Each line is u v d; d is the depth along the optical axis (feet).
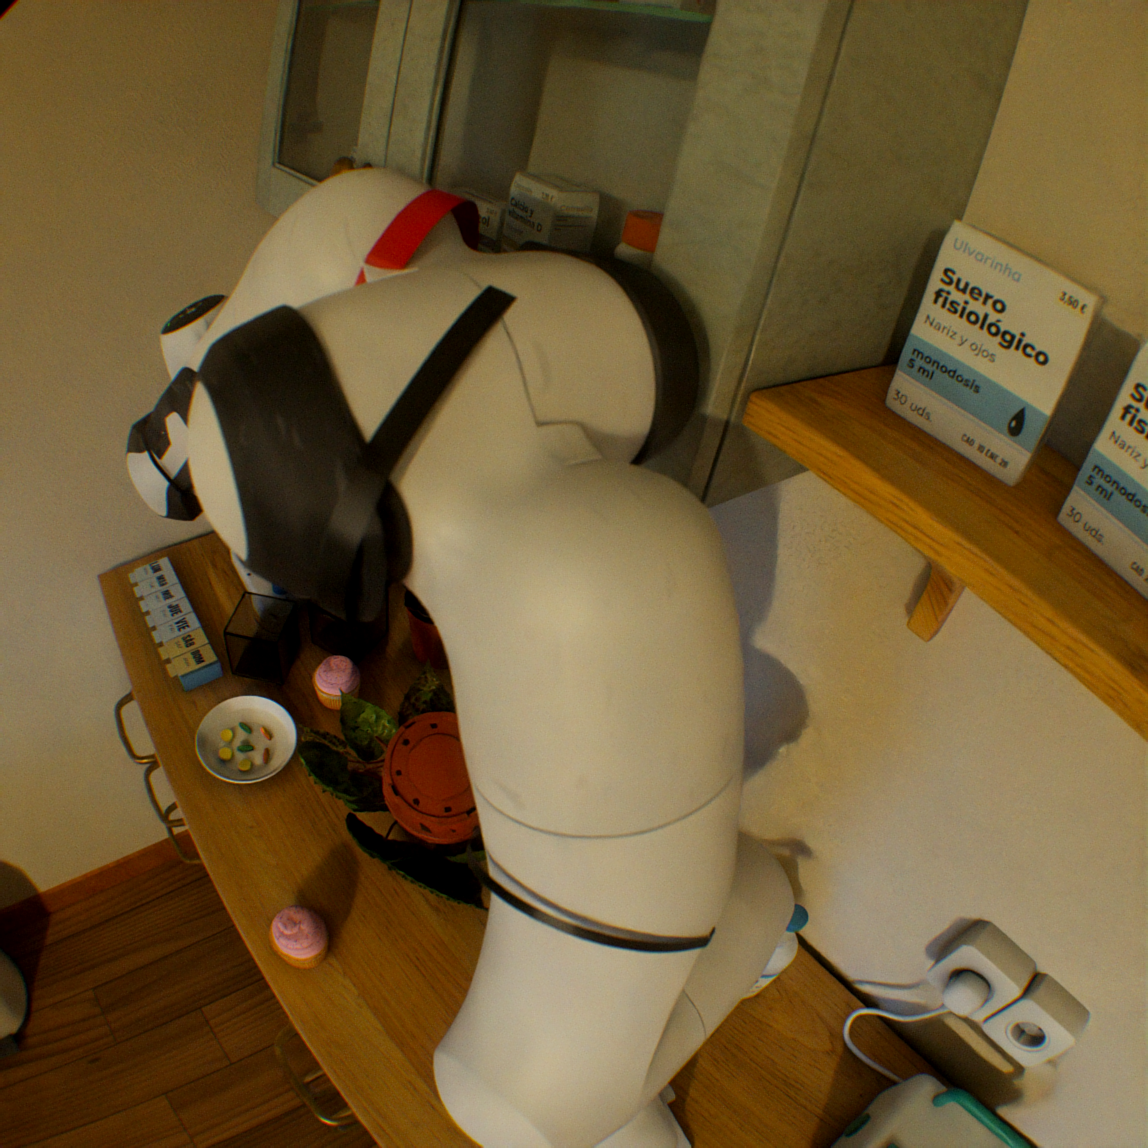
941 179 1.237
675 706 0.770
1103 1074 1.639
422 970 2.197
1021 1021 1.744
